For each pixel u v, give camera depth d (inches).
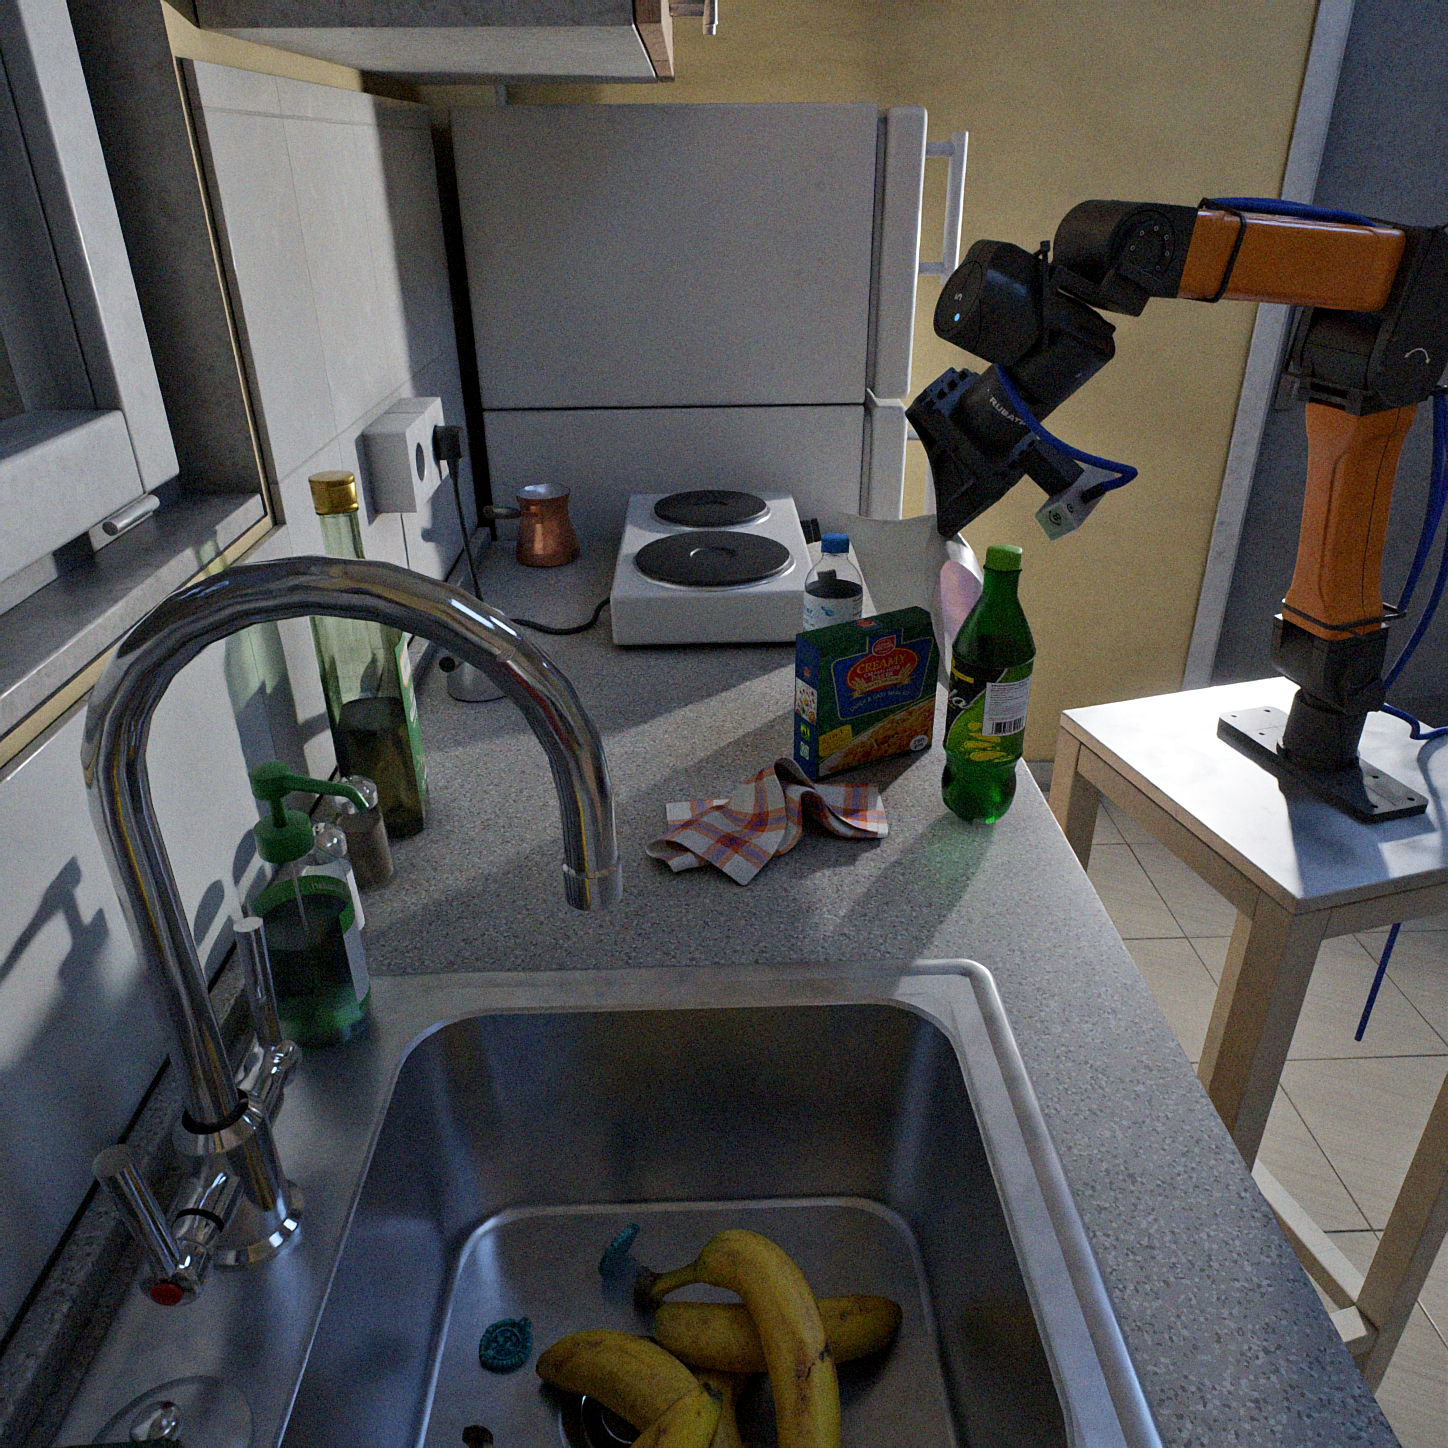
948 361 86.70
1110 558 94.76
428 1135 27.51
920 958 29.43
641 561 48.98
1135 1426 18.41
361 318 41.23
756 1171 30.06
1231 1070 37.43
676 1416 21.53
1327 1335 19.97
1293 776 39.82
